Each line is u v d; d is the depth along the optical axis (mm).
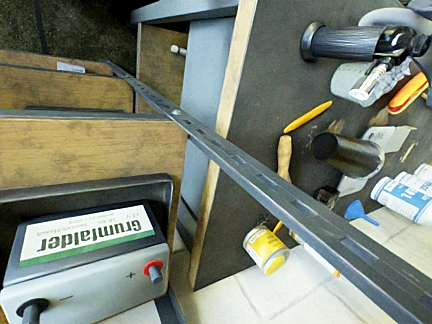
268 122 364
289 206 145
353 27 275
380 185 807
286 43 309
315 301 539
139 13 783
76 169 261
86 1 825
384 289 96
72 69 774
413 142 814
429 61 313
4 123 208
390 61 238
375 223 732
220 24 450
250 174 178
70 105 531
